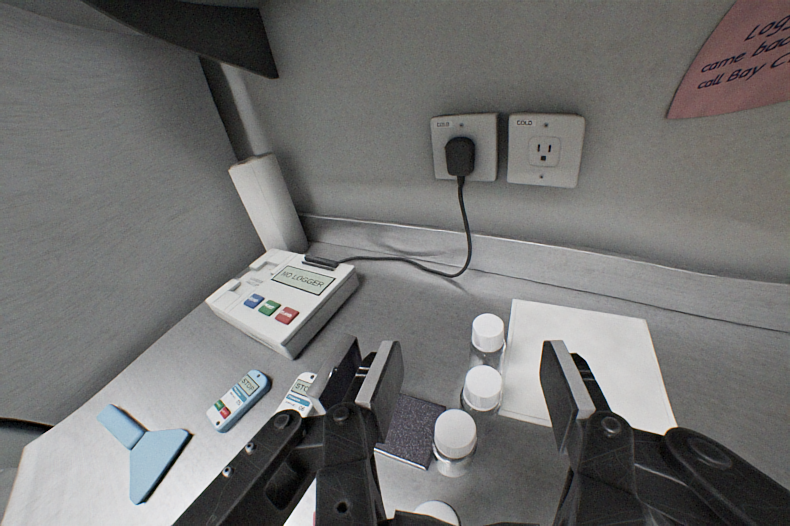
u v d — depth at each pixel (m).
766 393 0.198
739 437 0.178
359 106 0.393
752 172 0.199
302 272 0.440
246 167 0.442
